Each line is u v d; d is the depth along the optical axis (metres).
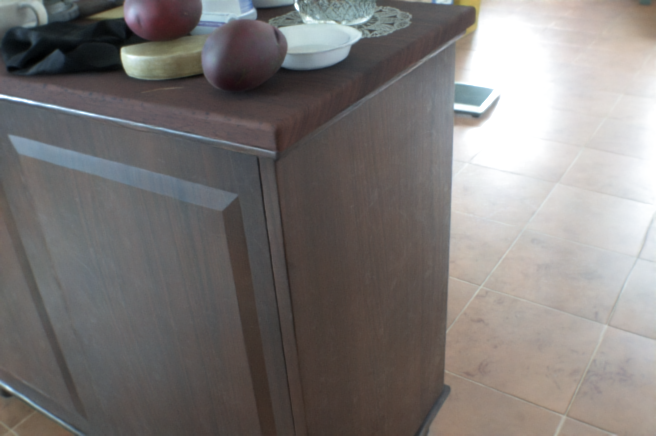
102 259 0.831
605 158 2.317
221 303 0.730
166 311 0.804
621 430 1.261
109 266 0.829
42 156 0.798
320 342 0.747
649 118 2.612
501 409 1.338
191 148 0.642
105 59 0.757
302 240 0.662
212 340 0.777
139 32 0.692
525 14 4.220
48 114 0.754
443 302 1.116
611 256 1.787
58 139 0.767
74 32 0.832
